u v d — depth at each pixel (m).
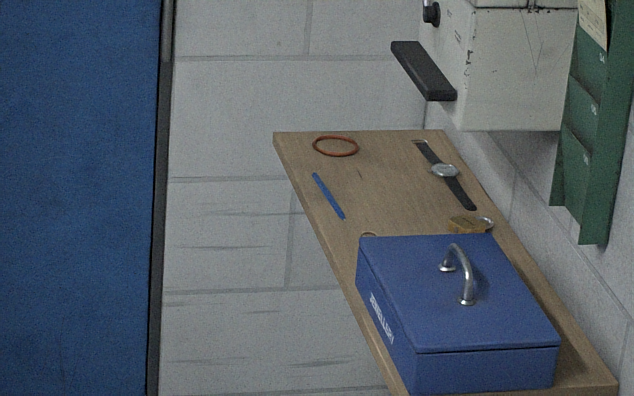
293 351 2.753
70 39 2.425
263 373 2.760
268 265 2.669
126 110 2.495
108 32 2.433
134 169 2.542
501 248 2.182
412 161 2.407
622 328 1.894
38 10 2.394
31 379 2.669
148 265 2.622
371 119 2.592
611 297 1.923
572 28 1.974
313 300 2.717
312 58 2.523
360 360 2.791
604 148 1.867
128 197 2.561
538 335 1.851
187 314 2.677
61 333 2.643
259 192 2.606
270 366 2.757
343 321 2.748
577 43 1.911
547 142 2.109
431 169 2.367
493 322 1.869
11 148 2.481
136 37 2.446
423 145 2.454
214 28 2.466
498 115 2.005
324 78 2.543
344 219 2.210
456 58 2.002
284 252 2.665
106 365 2.688
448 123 2.502
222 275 2.659
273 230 2.642
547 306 2.051
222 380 2.749
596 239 1.921
